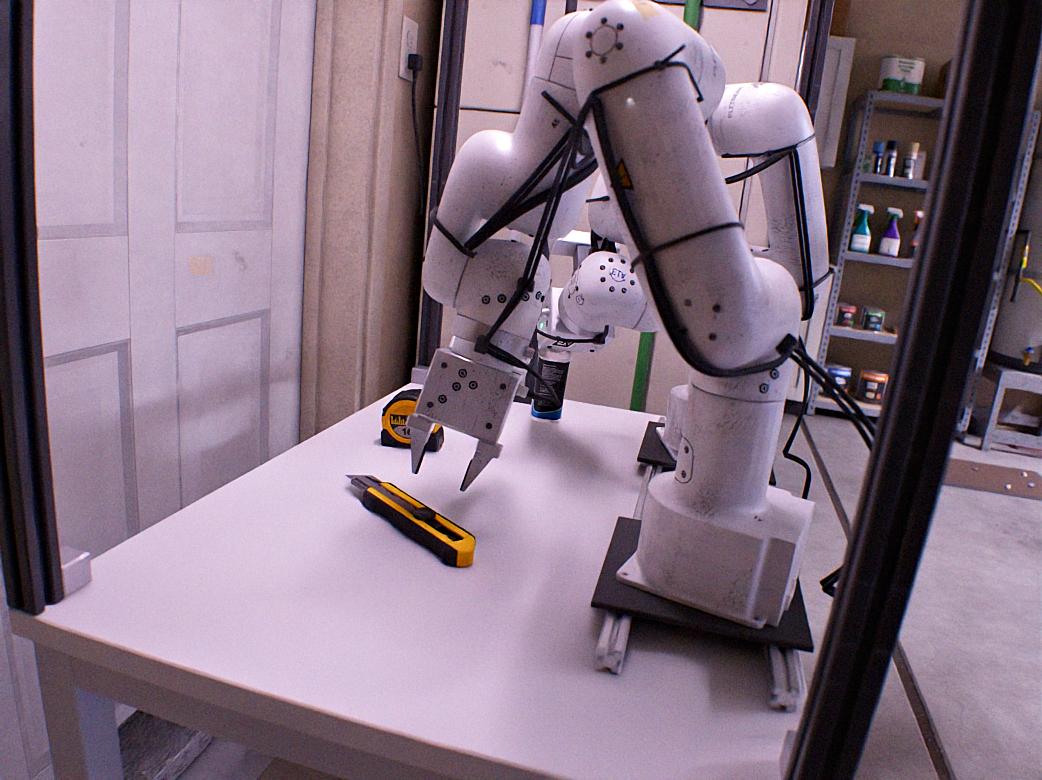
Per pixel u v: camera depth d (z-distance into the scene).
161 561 0.607
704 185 0.459
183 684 0.484
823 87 3.860
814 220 0.784
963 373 0.323
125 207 0.906
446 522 0.708
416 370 1.252
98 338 0.898
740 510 0.586
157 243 0.973
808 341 3.939
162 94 0.929
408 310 1.608
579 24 0.584
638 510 0.780
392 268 1.487
